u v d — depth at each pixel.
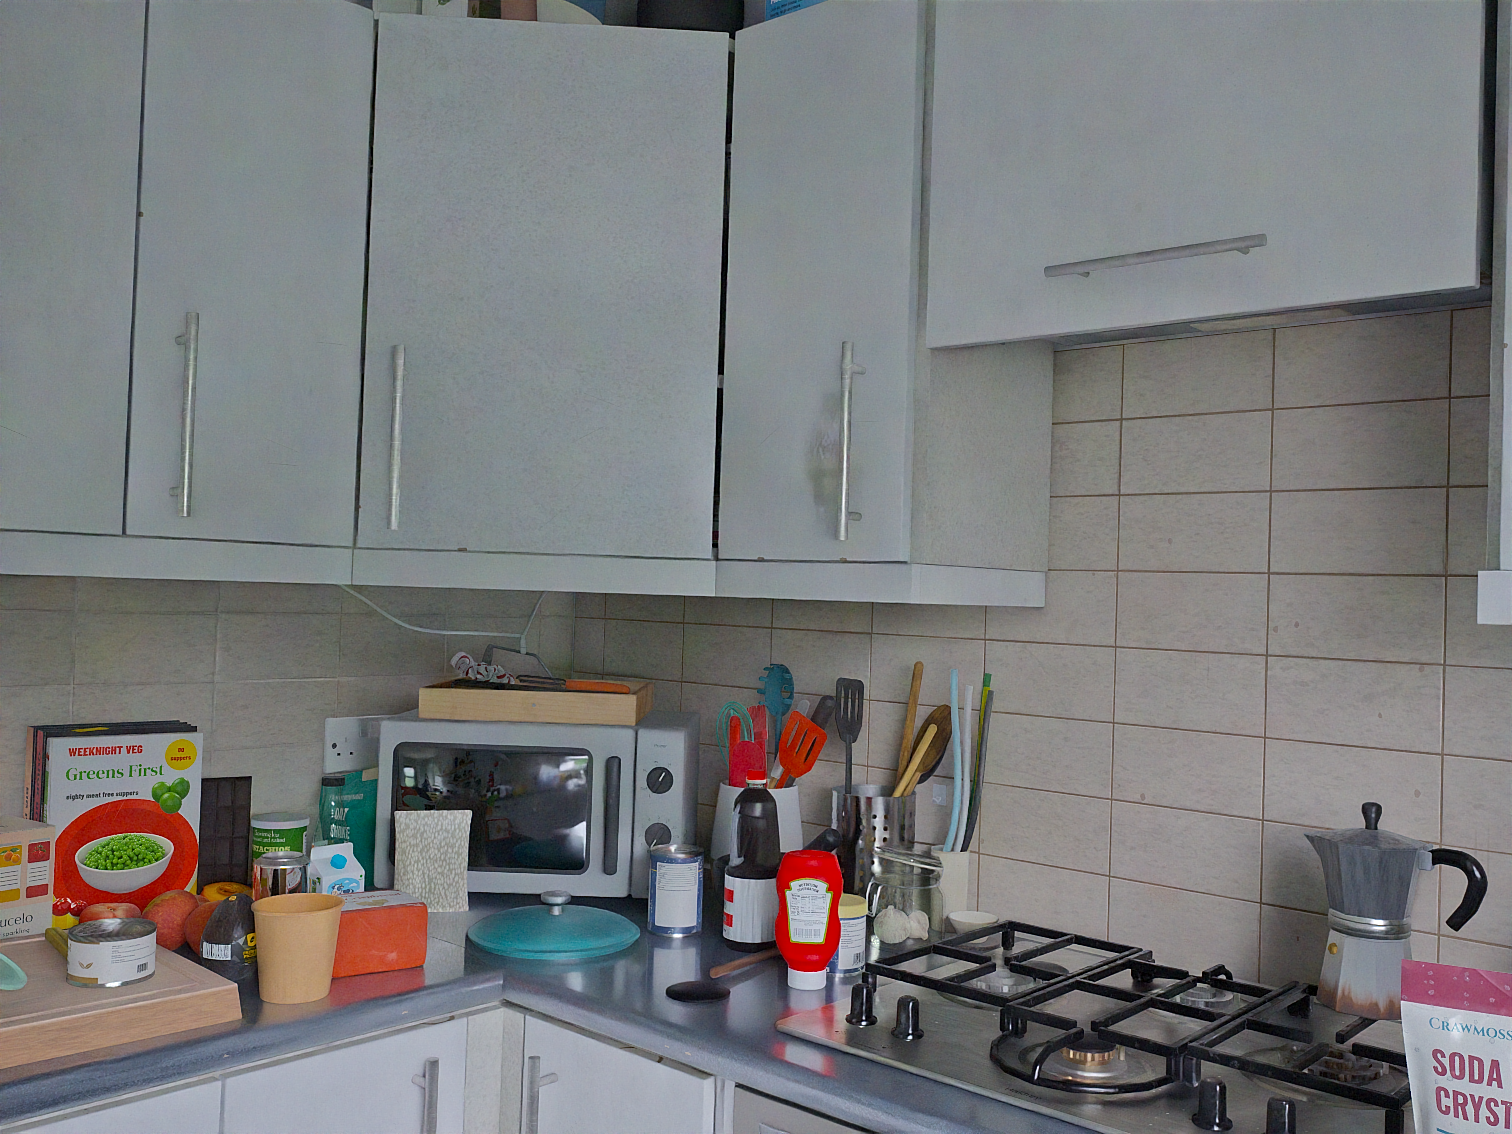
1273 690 1.641
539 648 2.437
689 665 2.296
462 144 1.815
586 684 2.063
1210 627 1.696
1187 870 1.703
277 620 2.057
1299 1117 1.202
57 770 1.725
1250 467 1.670
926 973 1.625
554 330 1.817
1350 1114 1.214
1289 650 1.630
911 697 1.908
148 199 1.587
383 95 1.809
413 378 1.804
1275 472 1.650
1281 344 1.651
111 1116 1.286
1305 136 1.320
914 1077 1.295
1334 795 1.589
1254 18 1.359
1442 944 1.506
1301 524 1.627
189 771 1.829
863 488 1.661
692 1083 1.422
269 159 1.699
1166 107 1.417
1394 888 1.380
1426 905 1.518
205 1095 1.355
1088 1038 1.323
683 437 1.825
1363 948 1.389
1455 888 1.499
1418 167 1.250
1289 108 1.332
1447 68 1.237
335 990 1.510
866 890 1.881
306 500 1.741
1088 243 1.471
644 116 1.831
